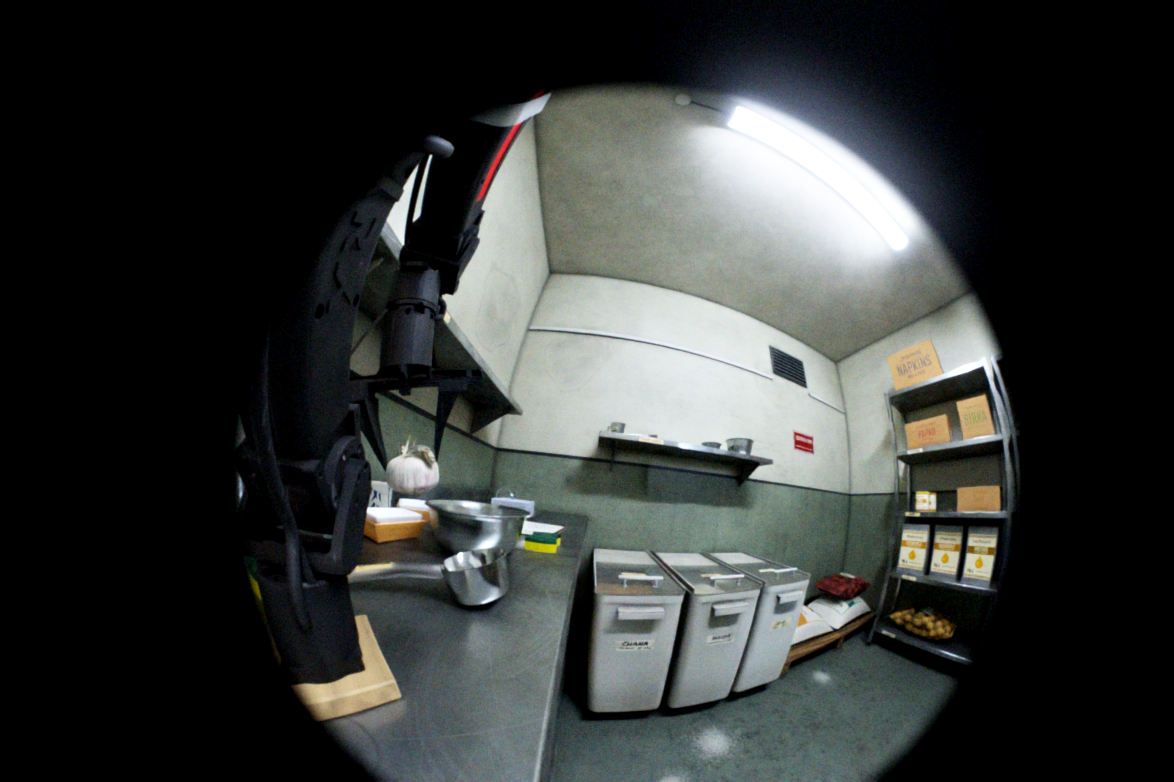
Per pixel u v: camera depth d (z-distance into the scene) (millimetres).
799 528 1525
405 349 128
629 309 1434
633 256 1208
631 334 1419
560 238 1038
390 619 112
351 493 67
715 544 1402
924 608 579
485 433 1073
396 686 54
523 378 1293
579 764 412
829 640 936
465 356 498
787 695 695
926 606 590
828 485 1613
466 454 908
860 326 1159
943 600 500
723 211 728
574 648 1187
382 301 221
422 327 135
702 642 698
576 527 850
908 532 820
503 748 55
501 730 66
